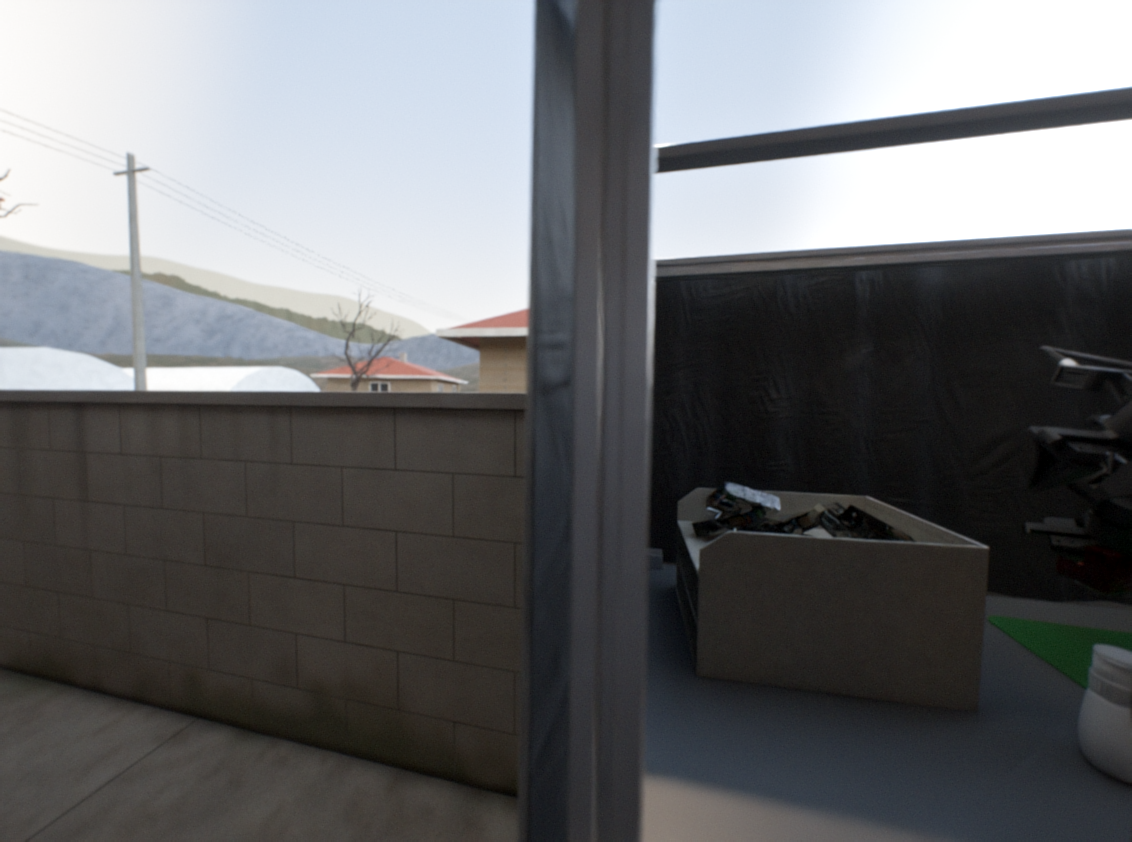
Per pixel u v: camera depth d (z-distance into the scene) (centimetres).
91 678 148.8
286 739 128.8
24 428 150.9
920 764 40.0
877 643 48.2
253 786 113.3
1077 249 66.4
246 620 130.3
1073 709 47.3
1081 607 70.7
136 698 143.8
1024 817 35.0
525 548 21.6
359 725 122.0
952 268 75.9
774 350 82.5
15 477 153.4
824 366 81.4
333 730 124.3
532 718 25.6
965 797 36.7
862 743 42.4
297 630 125.7
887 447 79.3
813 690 49.8
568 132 27.2
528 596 20.8
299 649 125.9
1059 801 36.4
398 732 118.9
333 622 122.4
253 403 124.1
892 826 34.2
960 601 46.4
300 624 125.4
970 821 34.6
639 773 19.4
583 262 18.9
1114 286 70.5
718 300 85.7
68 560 148.7
